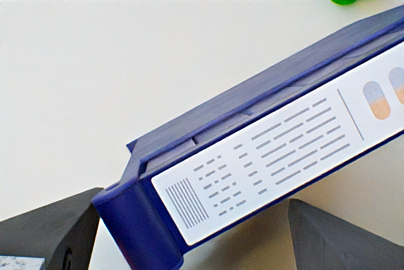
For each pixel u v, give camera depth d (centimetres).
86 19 34.7
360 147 13.9
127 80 34.4
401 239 36.1
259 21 37.3
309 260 12.7
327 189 35.7
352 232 12.2
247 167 13.7
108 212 12.9
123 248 13.1
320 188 35.7
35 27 33.9
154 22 35.7
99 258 31.8
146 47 35.2
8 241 10.0
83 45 34.3
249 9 37.4
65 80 33.6
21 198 31.6
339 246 11.0
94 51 34.4
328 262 11.1
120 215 12.8
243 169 13.7
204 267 33.0
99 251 31.9
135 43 35.1
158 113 34.4
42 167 32.2
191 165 13.6
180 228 13.7
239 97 19.3
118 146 33.4
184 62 35.5
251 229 34.1
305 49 25.8
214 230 13.8
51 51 33.8
